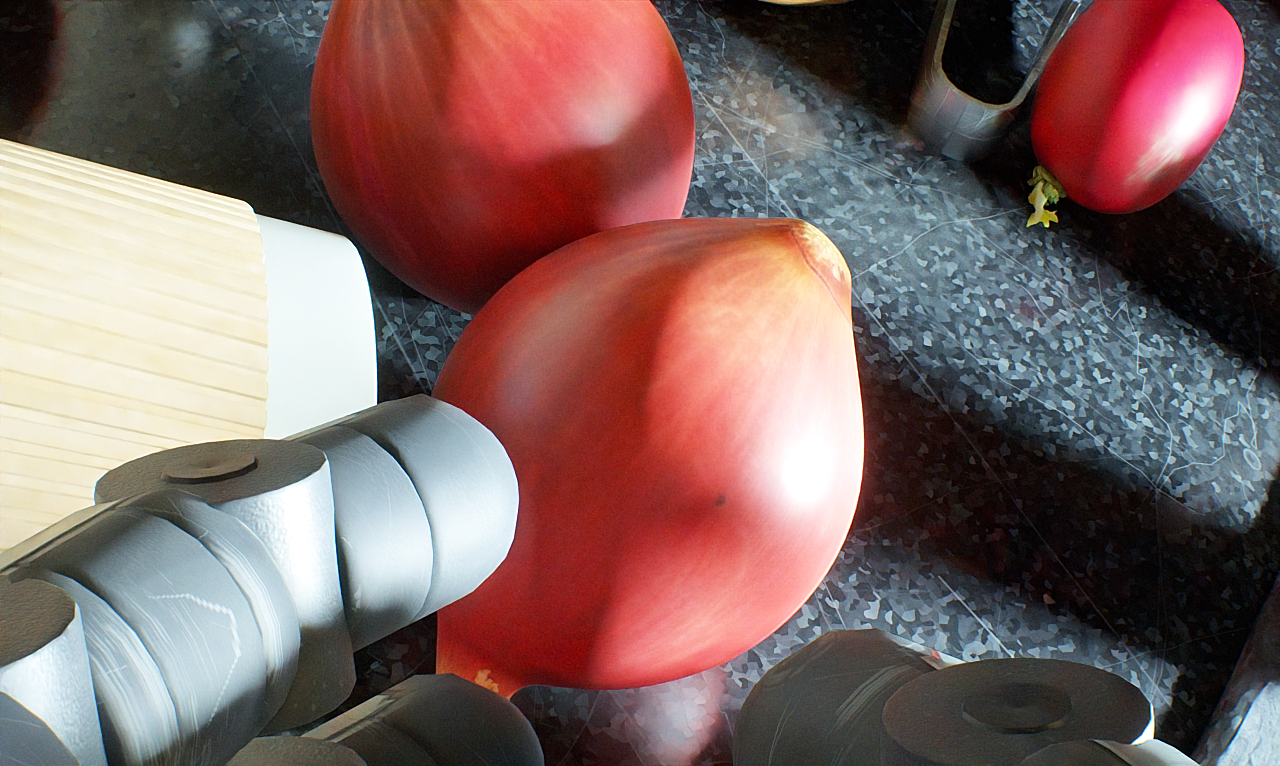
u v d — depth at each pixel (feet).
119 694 0.363
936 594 1.044
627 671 0.845
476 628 0.860
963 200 1.265
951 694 0.505
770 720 0.540
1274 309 1.291
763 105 1.270
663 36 0.974
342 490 0.482
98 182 0.740
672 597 0.803
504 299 0.853
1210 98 1.201
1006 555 1.076
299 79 1.167
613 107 0.925
